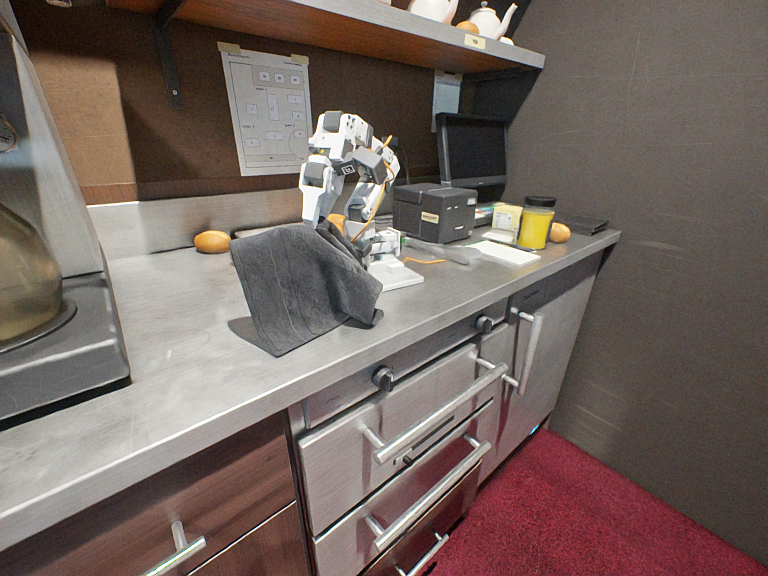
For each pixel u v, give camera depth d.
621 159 1.006
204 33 0.720
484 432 0.891
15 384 0.310
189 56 0.717
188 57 0.716
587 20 0.979
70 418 0.335
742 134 0.810
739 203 0.844
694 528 1.096
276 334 0.449
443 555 1.013
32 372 0.315
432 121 1.219
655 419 1.126
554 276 0.885
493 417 0.951
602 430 1.279
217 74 0.759
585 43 0.997
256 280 0.427
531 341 0.797
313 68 0.889
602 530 1.085
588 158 1.071
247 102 0.815
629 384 1.160
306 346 0.454
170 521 0.361
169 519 0.359
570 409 1.359
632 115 0.959
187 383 0.384
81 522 0.301
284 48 0.829
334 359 0.429
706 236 0.907
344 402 0.484
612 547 1.041
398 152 1.168
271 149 0.889
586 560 1.008
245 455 0.397
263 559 0.484
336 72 0.932
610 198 1.054
